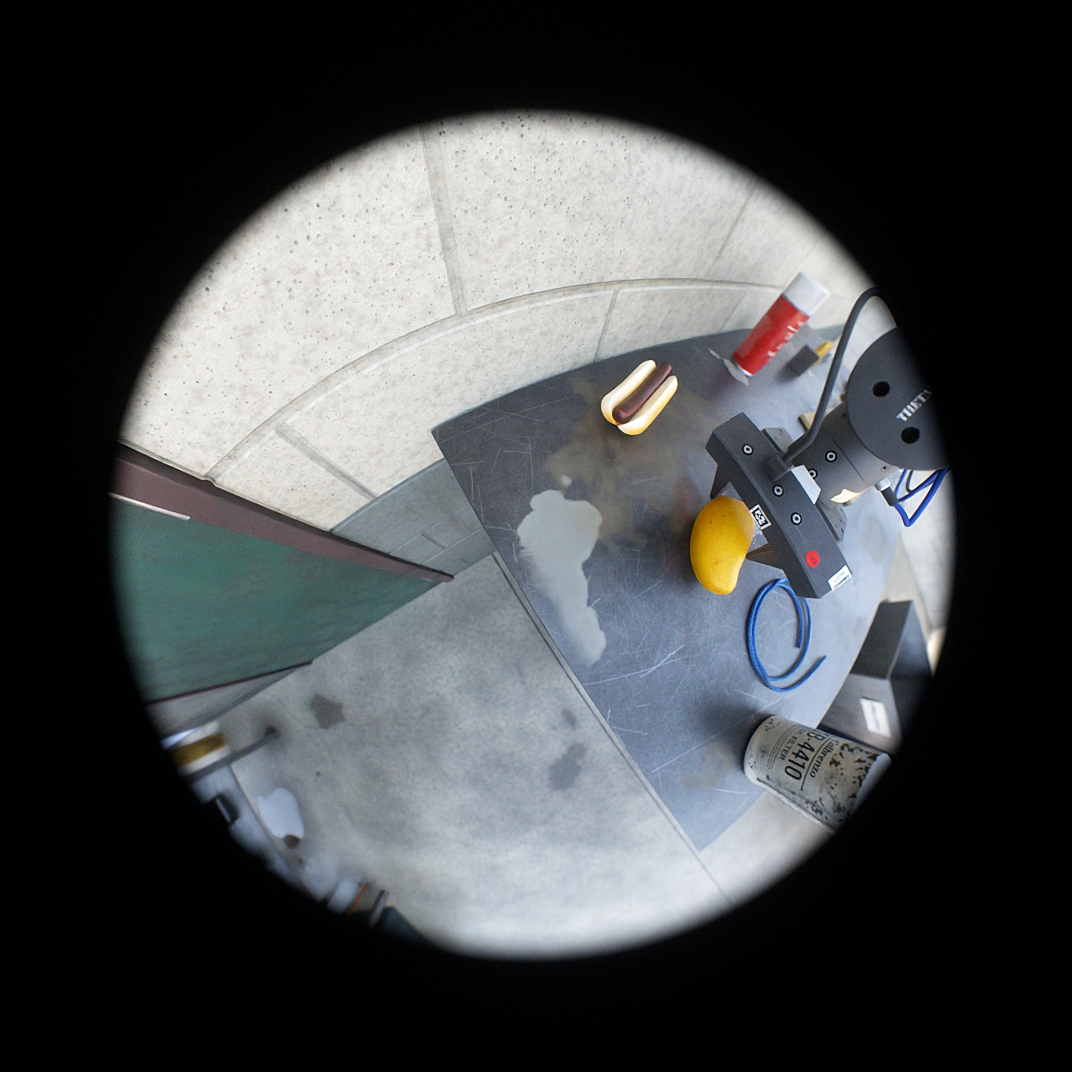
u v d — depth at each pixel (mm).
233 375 99
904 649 569
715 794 186
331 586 473
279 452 175
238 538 205
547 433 290
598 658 231
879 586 261
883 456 51
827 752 118
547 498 269
